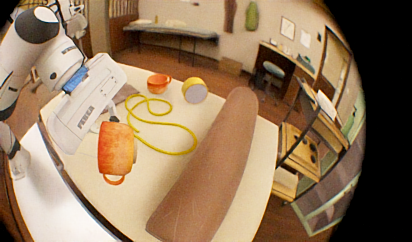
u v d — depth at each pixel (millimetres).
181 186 270
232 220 308
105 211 315
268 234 587
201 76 2049
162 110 612
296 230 489
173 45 2857
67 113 182
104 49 2041
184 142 497
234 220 307
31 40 56
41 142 452
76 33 412
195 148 482
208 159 299
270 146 489
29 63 80
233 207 336
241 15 1637
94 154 444
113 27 2369
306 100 454
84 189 350
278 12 1103
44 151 423
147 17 2649
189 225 197
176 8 2185
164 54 2698
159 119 572
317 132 371
